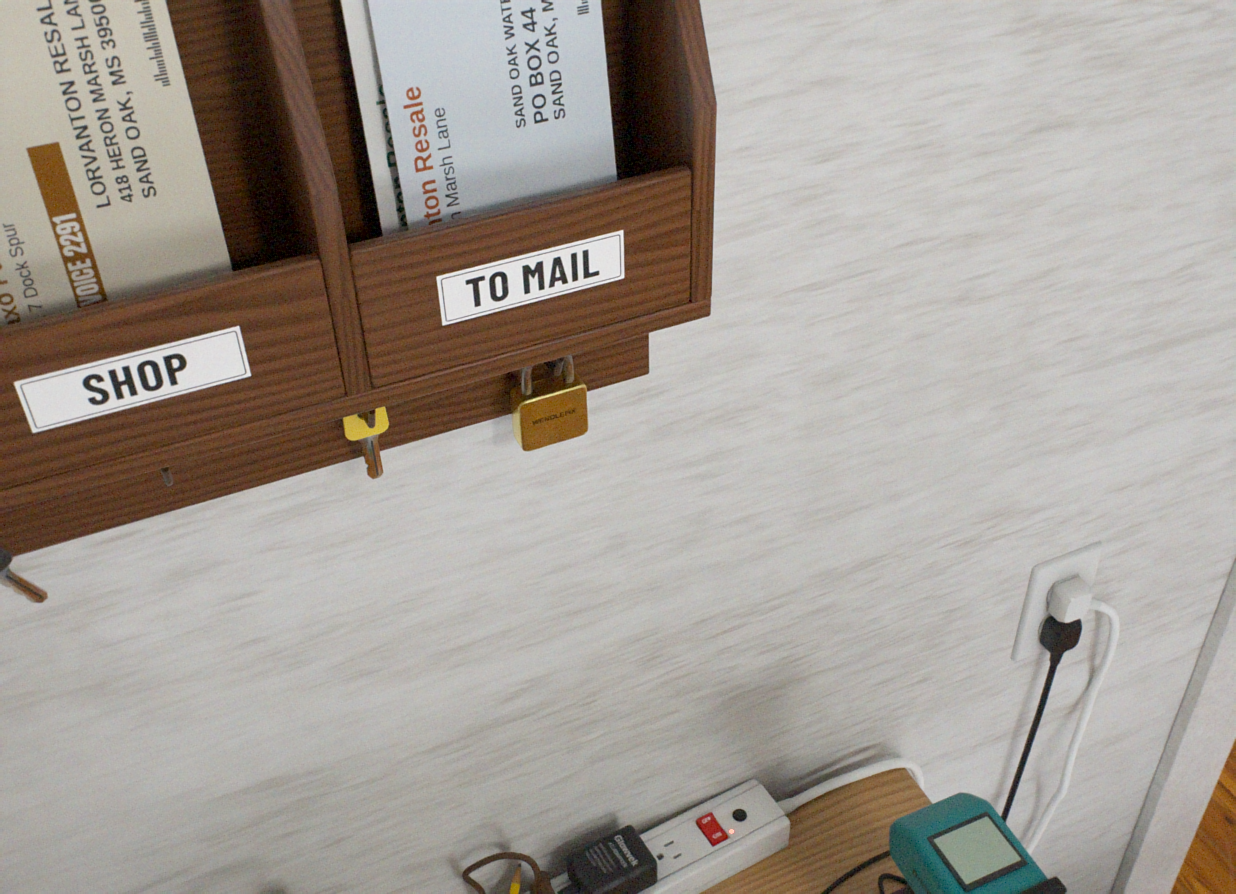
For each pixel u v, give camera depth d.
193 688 0.797
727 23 0.687
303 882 0.946
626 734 1.005
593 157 0.649
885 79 0.750
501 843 1.018
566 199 0.607
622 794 1.048
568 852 1.063
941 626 1.100
